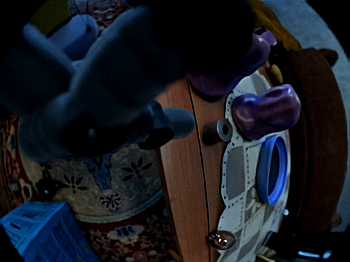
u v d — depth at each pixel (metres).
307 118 0.402
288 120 0.116
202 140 0.164
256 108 0.156
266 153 0.203
